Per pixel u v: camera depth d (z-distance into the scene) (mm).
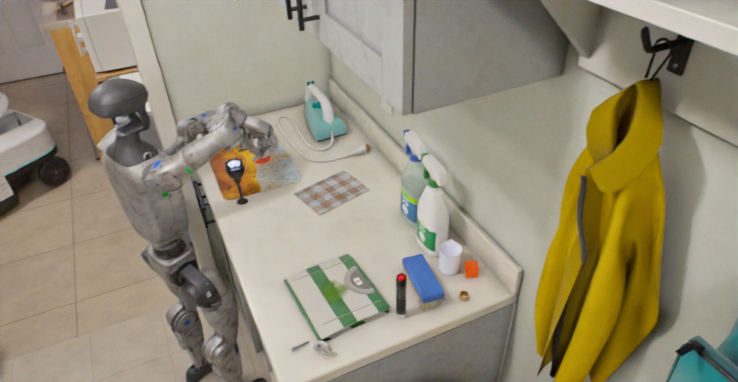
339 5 968
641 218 797
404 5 735
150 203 1407
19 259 2751
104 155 1427
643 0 419
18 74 4482
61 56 3011
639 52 762
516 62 878
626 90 721
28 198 3172
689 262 810
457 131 1328
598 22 813
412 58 789
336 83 2042
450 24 782
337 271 1329
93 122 3287
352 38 936
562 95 956
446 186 1467
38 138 3055
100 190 3212
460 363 1348
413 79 813
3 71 4423
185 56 1801
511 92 1088
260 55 1911
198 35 1781
